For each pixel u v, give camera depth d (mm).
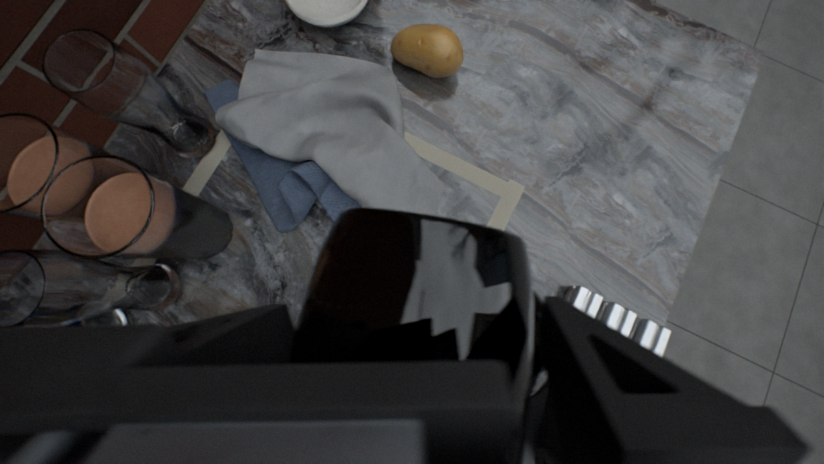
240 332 77
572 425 81
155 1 504
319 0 456
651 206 435
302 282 408
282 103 401
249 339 80
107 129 523
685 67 468
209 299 401
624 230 429
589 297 390
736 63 472
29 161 305
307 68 449
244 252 411
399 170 417
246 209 420
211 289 403
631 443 59
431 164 436
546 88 457
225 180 425
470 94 453
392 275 88
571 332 84
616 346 79
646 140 449
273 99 399
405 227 92
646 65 467
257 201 422
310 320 97
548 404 354
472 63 460
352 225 100
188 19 563
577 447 78
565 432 85
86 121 491
